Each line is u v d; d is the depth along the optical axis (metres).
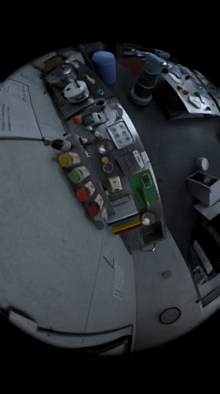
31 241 0.279
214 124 0.975
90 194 0.622
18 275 0.152
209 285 1.051
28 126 0.372
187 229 2.453
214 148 1.342
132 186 1.213
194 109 0.620
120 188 1.211
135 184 1.198
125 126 0.944
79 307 0.264
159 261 1.390
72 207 0.646
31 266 0.223
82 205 0.781
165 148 1.713
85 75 0.570
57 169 0.620
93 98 0.805
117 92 1.292
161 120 1.464
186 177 1.875
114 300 0.530
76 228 0.596
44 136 0.543
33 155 0.419
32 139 0.411
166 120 1.438
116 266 0.888
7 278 0.105
